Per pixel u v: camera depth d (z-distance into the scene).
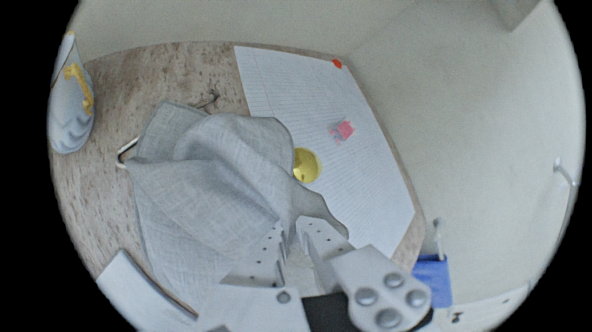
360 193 0.242
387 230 0.242
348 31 0.331
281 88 0.237
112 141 0.069
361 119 0.341
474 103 0.252
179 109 0.126
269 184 0.088
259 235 0.088
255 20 0.202
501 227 0.191
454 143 0.302
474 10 0.185
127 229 0.052
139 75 0.106
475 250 0.244
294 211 0.095
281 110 0.219
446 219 0.325
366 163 0.285
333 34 0.322
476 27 0.199
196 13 0.135
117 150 0.069
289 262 0.115
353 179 0.246
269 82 0.227
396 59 0.360
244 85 0.198
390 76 0.382
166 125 0.112
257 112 0.194
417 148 0.370
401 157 0.404
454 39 0.249
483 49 0.205
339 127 0.262
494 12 0.147
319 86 0.299
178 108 0.126
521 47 0.123
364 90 0.422
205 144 0.097
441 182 0.334
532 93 0.127
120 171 0.068
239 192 0.102
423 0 0.264
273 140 0.145
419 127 0.358
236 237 0.082
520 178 0.166
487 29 0.180
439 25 0.262
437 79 0.304
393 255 0.224
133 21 0.075
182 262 0.066
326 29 0.297
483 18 0.177
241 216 0.087
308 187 0.192
